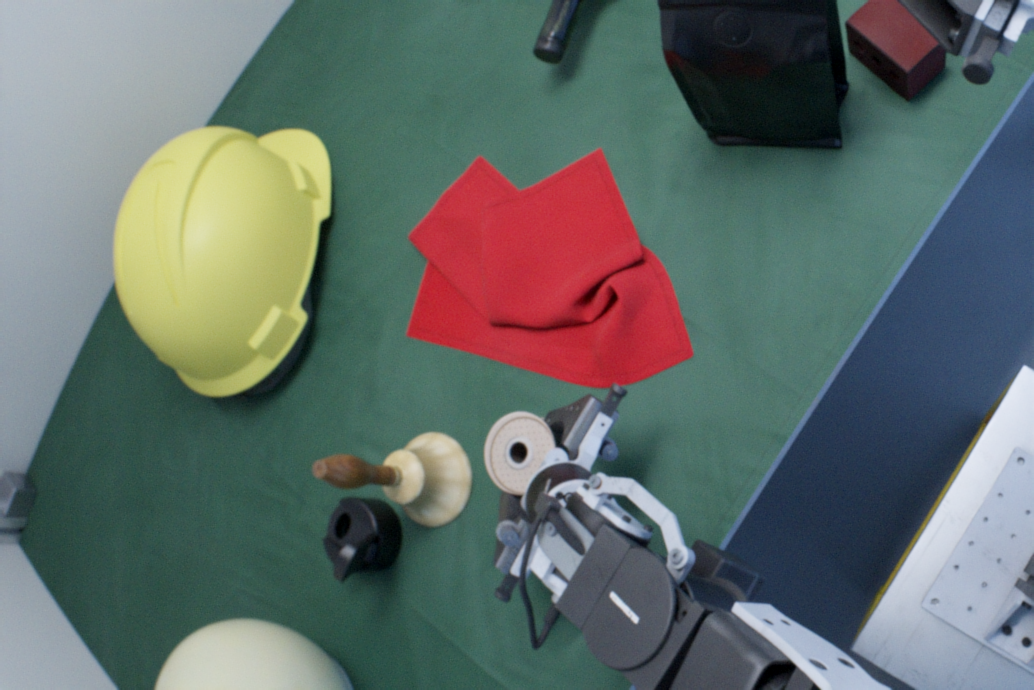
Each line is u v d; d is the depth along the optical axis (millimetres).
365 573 632
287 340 627
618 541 412
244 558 630
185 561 627
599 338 659
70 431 646
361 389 661
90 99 554
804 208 694
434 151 702
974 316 1411
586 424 562
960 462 1233
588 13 728
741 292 680
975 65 323
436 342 669
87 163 583
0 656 489
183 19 614
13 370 581
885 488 1359
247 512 638
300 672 522
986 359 1398
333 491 644
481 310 671
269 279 595
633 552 408
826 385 679
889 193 697
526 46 722
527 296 665
